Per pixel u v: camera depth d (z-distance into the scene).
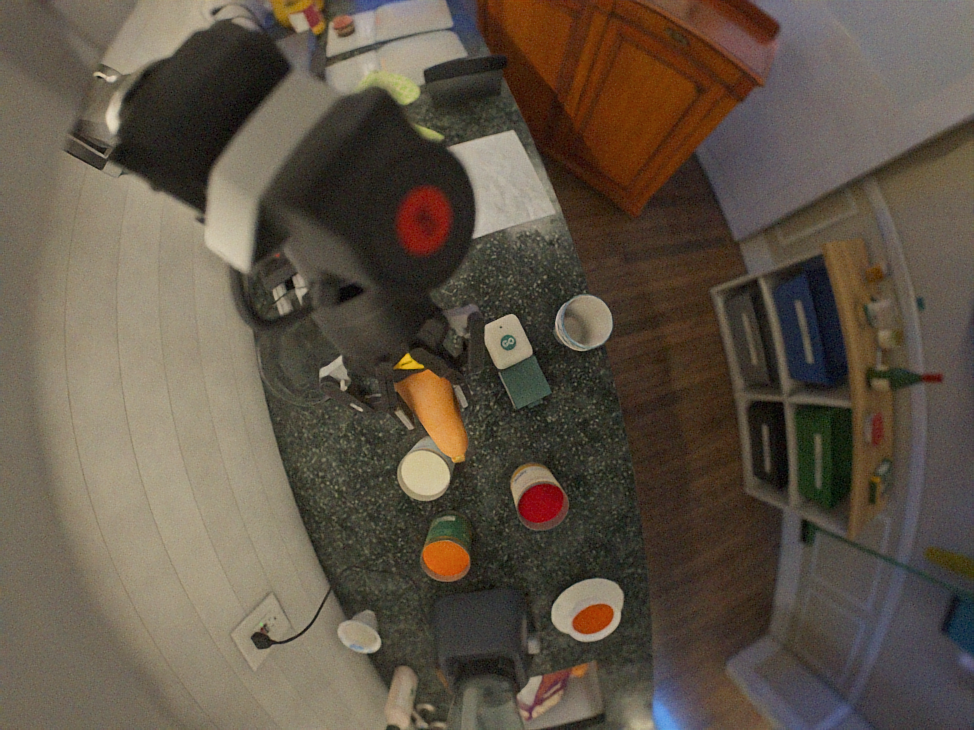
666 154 1.011
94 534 0.149
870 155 0.493
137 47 0.180
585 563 0.528
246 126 0.074
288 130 0.078
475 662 0.374
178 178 0.071
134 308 0.267
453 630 0.428
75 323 0.176
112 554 0.161
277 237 0.118
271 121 0.075
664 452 1.441
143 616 0.160
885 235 0.582
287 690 0.285
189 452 0.323
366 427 0.535
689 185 1.472
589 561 0.528
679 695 1.394
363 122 0.070
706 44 0.504
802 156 0.808
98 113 0.067
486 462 0.533
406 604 0.527
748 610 1.411
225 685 0.202
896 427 0.666
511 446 0.534
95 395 0.196
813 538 1.109
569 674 0.653
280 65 0.077
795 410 1.060
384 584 0.528
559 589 0.527
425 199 0.099
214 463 0.365
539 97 1.148
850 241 0.690
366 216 0.086
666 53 0.622
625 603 0.526
